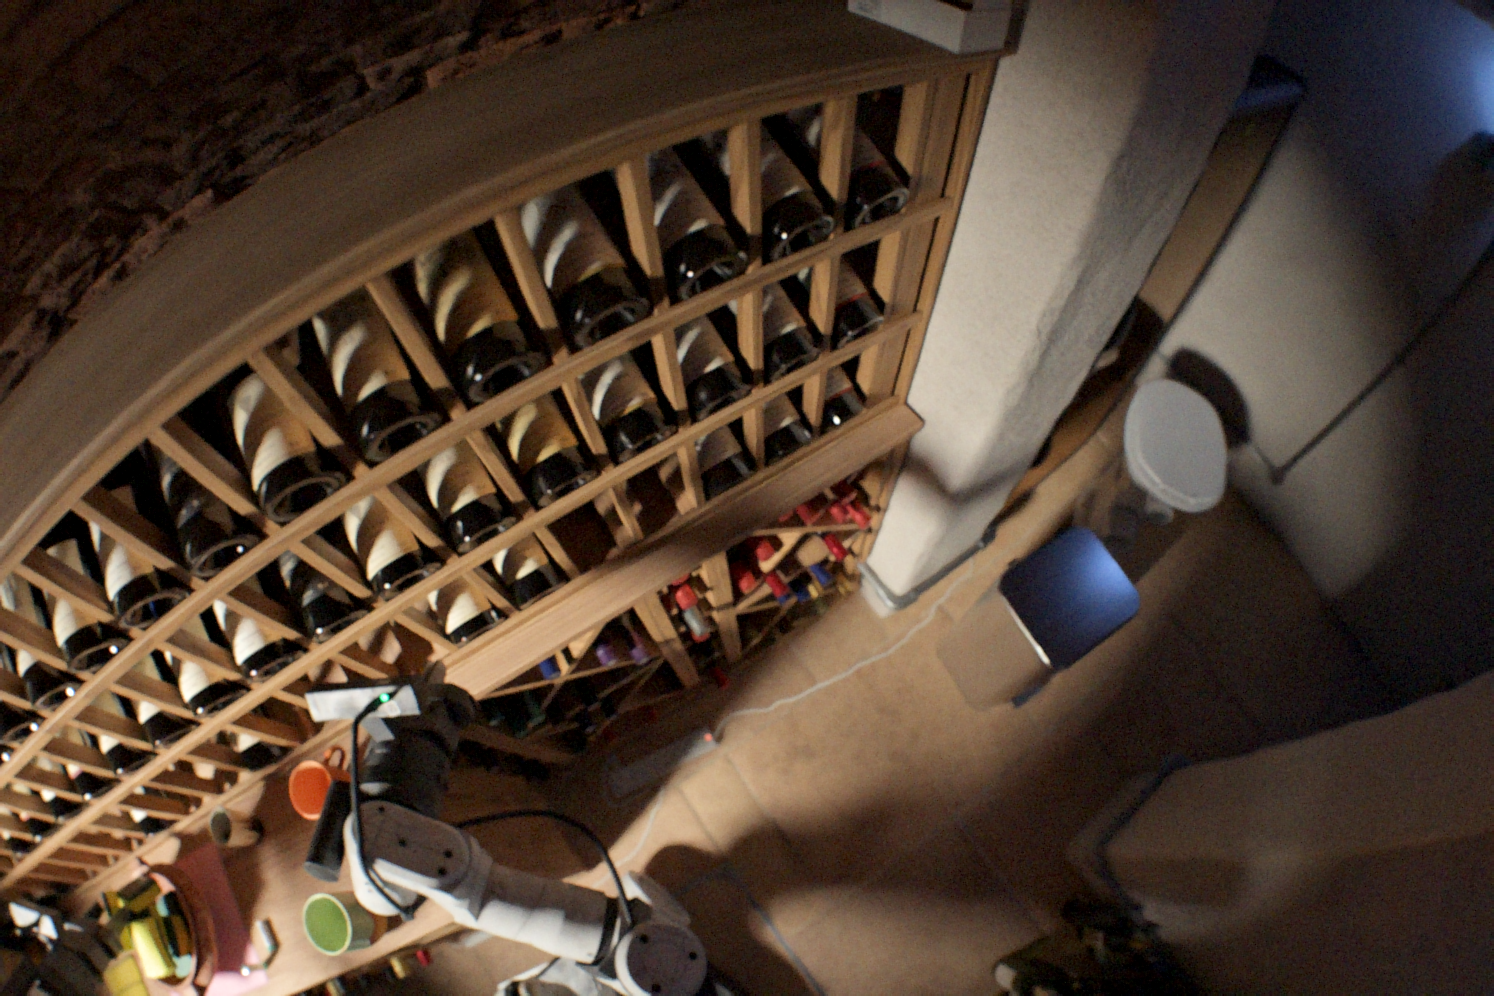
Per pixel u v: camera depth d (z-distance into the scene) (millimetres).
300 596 538
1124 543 1614
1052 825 1412
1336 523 1547
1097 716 1552
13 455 235
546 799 1463
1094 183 498
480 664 793
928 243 706
